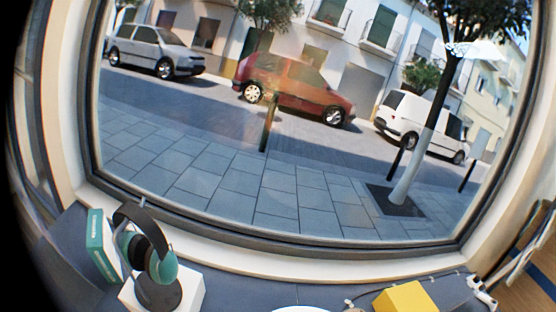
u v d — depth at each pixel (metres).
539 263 0.641
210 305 0.323
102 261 0.166
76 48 0.200
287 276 0.510
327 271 0.581
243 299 0.389
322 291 0.512
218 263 0.448
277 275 0.500
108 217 0.319
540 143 0.622
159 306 0.189
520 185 0.670
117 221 0.175
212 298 0.346
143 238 0.218
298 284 0.511
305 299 0.464
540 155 0.658
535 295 0.539
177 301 0.227
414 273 0.658
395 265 0.687
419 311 0.404
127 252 0.174
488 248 0.810
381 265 0.673
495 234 0.765
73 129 0.260
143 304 0.167
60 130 0.195
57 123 0.183
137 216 0.180
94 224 0.191
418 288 0.498
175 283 0.263
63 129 0.209
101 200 0.340
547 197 0.946
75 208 0.232
